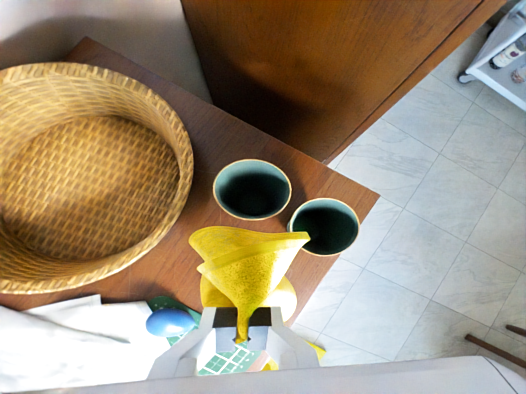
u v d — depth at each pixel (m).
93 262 0.356
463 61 1.545
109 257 0.365
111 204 0.384
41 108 0.343
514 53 1.314
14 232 0.359
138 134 0.394
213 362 0.411
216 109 0.424
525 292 1.601
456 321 1.493
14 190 0.360
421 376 0.101
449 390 0.097
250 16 0.455
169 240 0.405
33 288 0.301
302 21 0.418
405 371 0.102
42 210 0.366
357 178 1.386
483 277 1.540
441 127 1.503
